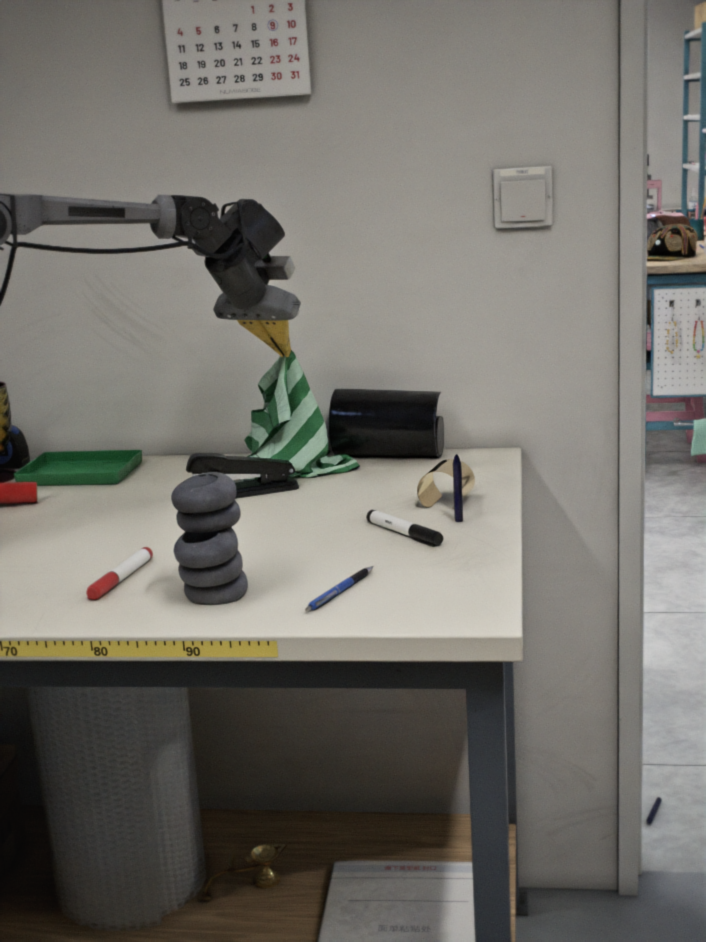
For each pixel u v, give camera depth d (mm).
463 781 2084
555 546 1945
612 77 1738
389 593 1343
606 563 1942
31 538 1603
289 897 1864
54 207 1484
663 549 3702
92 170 1872
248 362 1926
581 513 1924
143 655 1277
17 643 1292
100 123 1851
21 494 1739
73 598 1385
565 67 1742
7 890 1924
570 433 1890
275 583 1393
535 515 1935
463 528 1540
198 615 1314
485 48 1749
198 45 1787
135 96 1832
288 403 1775
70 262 1918
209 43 1784
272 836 2027
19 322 1957
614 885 2102
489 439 1910
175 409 1963
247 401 1944
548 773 2059
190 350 1932
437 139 1793
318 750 2104
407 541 1505
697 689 2807
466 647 1227
